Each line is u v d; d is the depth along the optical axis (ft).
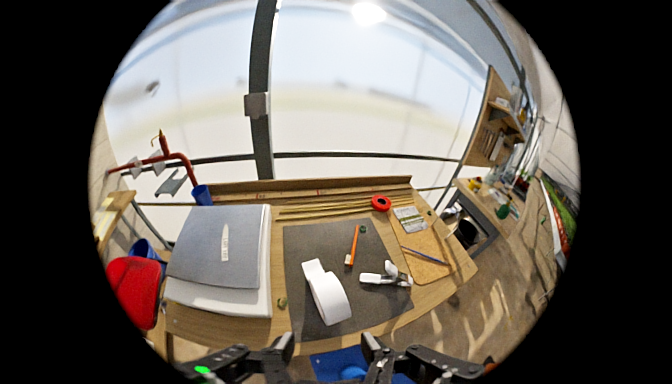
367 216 1.821
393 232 1.639
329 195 2.055
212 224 1.085
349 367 1.456
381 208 1.852
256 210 1.333
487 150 2.417
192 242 0.873
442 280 1.101
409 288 1.072
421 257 1.345
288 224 1.581
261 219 1.257
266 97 1.427
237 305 0.659
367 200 2.073
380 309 0.918
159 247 2.344
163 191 1.279
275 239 1.397
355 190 2.166
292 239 1.426
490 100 1.682
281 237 1.429
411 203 2.100
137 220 1.630
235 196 1.744
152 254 1.397
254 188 1.903
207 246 0.899
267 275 0.958
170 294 0.469
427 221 1.807
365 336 0.257
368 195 2.168
